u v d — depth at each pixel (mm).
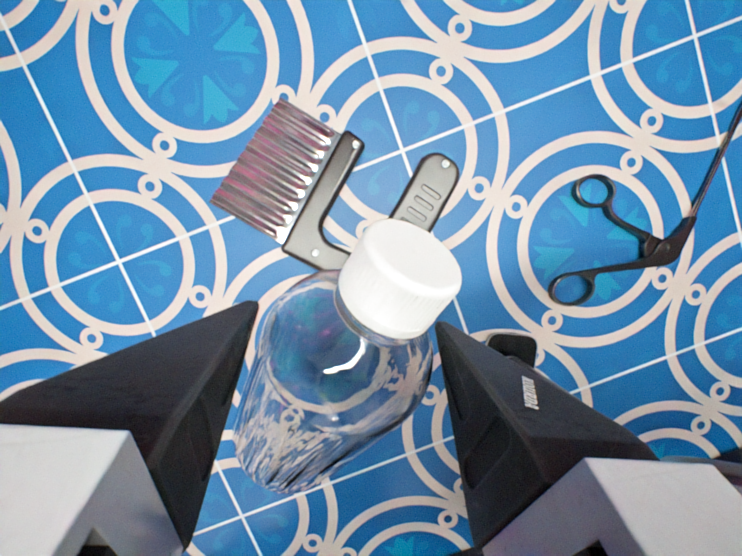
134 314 242
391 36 224
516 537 56
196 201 234
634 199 242
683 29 229
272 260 240
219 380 66
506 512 59
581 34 227
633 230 239
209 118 227
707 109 236
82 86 222
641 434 266
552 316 252
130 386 53
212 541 266
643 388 261
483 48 227
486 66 228
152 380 55
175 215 234
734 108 237
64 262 236
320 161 227
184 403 51
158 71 223
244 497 262
